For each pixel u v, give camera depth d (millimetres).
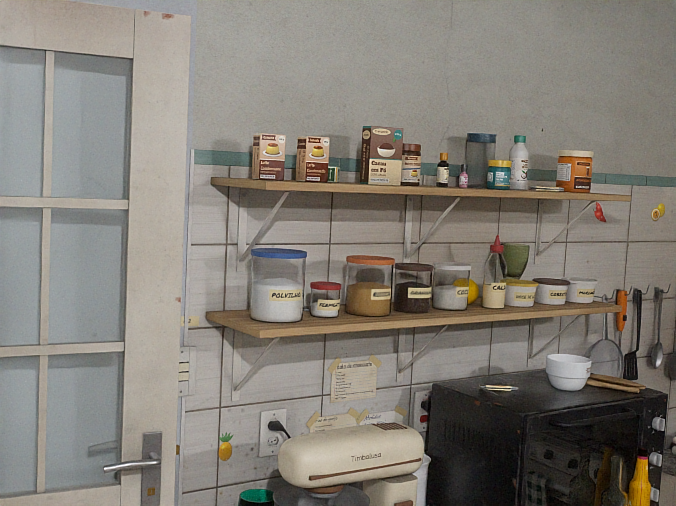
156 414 1975
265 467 2329
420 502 2427
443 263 2431
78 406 2032
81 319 1896
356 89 2366
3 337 1828
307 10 2259
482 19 2586
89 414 2049
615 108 2946
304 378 2369
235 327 2062
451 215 2597
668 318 3222
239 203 2204
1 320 1917
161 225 1936
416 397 2583
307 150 2087
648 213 3098
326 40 2299
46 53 1802
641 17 2972
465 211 2625
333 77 2323
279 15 2216
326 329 2072
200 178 2142
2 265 1907
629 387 2489
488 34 2604
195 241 2152
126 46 1863
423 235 2546
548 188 2609
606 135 2935
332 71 2319
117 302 2058
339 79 2333
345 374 2440
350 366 2446
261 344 2284
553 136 2798
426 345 2442
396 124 2452
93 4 1824
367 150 2204
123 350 1932
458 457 2396
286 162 2268
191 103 2110
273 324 2054
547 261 2841
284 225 2286
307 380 2375
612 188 2979
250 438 2295
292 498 2106
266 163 2067
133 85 1878
